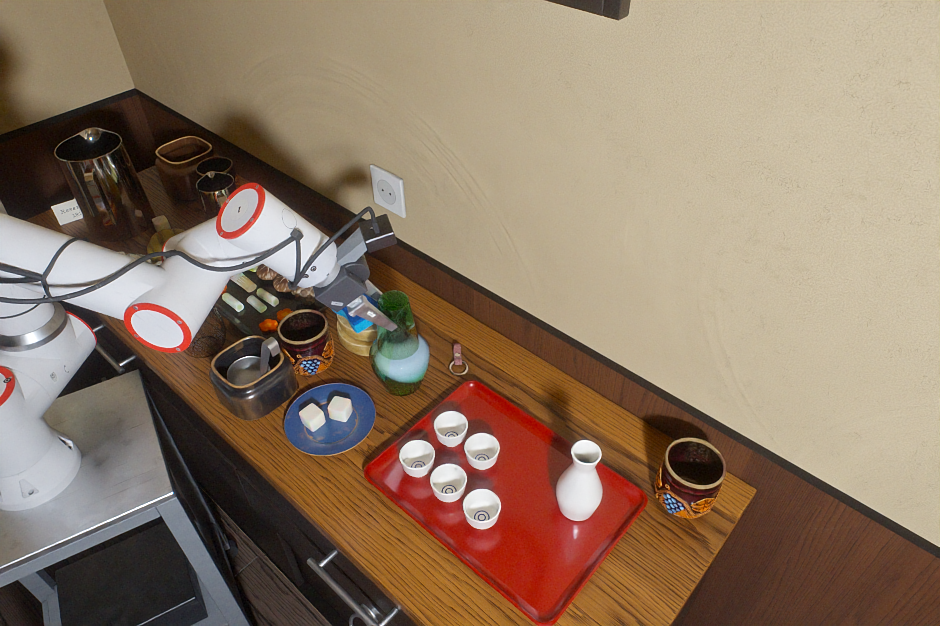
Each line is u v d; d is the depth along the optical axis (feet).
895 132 2.084
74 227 4.975
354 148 4.169
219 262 2.768
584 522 3.165
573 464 2.976
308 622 5.569
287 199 5.162
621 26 2.523
